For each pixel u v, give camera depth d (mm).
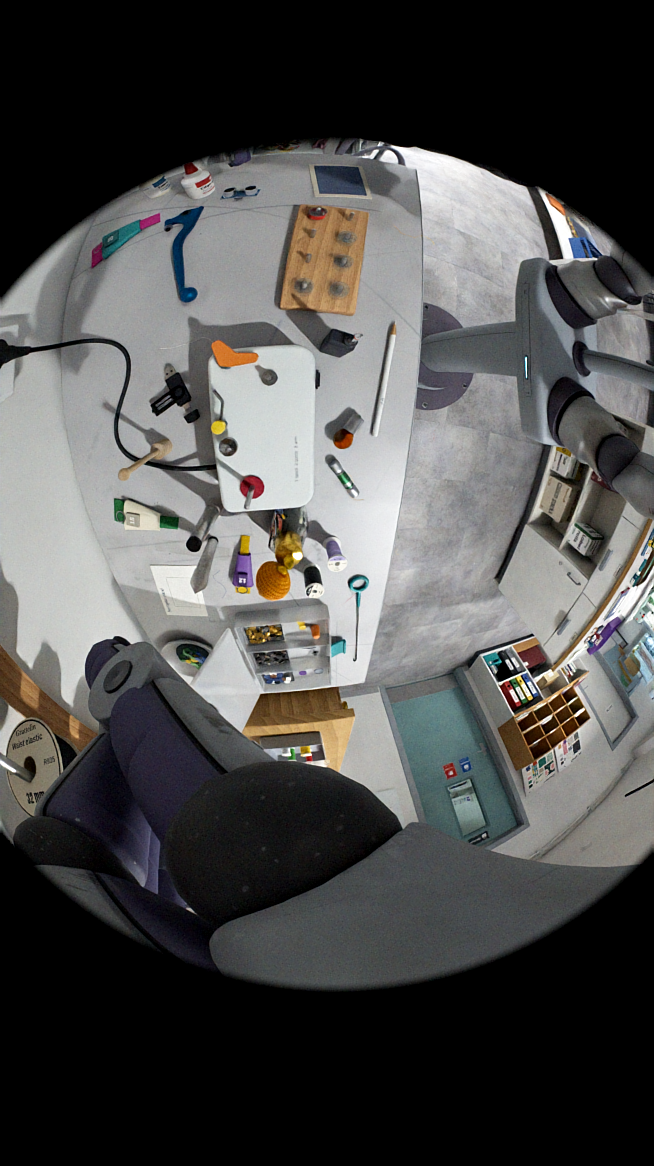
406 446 315
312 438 241
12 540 132
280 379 200
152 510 296
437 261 589
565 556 1203
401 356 243
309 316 202
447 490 1377
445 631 2219
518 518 1587
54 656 186
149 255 89
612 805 683
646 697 1735
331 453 307
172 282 133
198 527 242
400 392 271
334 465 304
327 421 283
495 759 1872
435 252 551
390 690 2666
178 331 179
